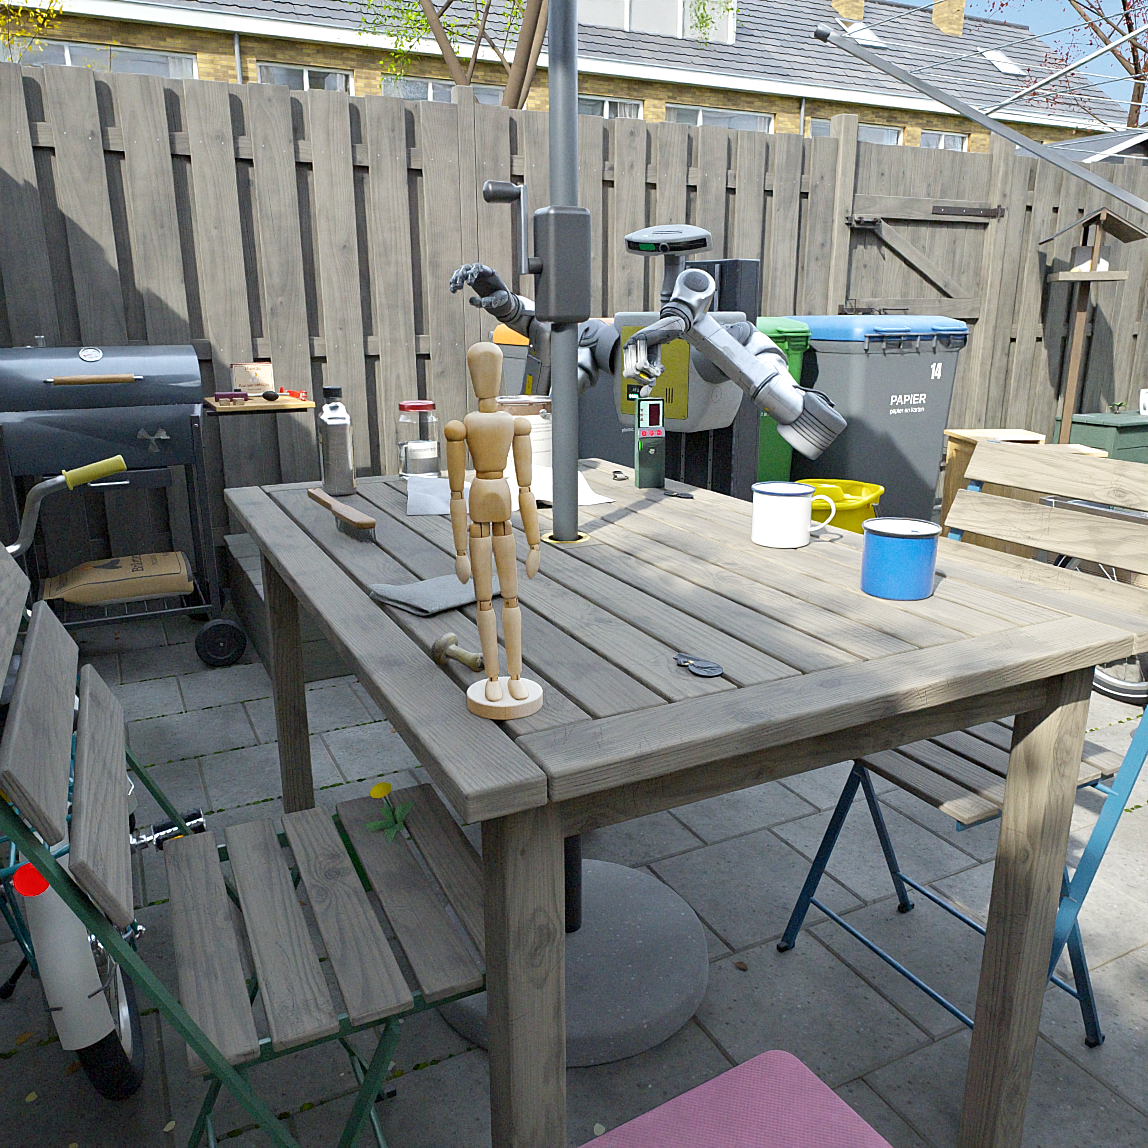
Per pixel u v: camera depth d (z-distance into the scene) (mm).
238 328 3343
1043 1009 1480
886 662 893
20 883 1078
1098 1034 1388
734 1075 1320
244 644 2923
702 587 1149
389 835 1088
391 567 1232
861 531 3301
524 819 741
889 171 4482
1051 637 958
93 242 3086
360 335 3538
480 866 1031
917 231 4645
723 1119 1249
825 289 4441
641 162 3873
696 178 4020
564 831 782
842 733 901
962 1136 1227
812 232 4331
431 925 933
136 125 3061
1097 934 1656
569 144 1227
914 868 1853
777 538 1311
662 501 1641
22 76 2926
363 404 3605
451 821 1122
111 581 2847
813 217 4313
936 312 4795
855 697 814
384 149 3417
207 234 3228
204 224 3217
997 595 1099
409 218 3516
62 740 771
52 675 855
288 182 3302
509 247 3712
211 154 3176
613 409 3088
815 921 1697
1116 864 1862
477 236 3646
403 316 3592
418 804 1161
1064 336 5270
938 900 1595
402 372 3642
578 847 1509
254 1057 781
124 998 1418
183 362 2752
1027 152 8057
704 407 2217
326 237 3401
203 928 931
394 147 3431
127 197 3127
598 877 1710
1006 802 1098
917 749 1298
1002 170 4725
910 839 1953
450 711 790
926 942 1637
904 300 4683
